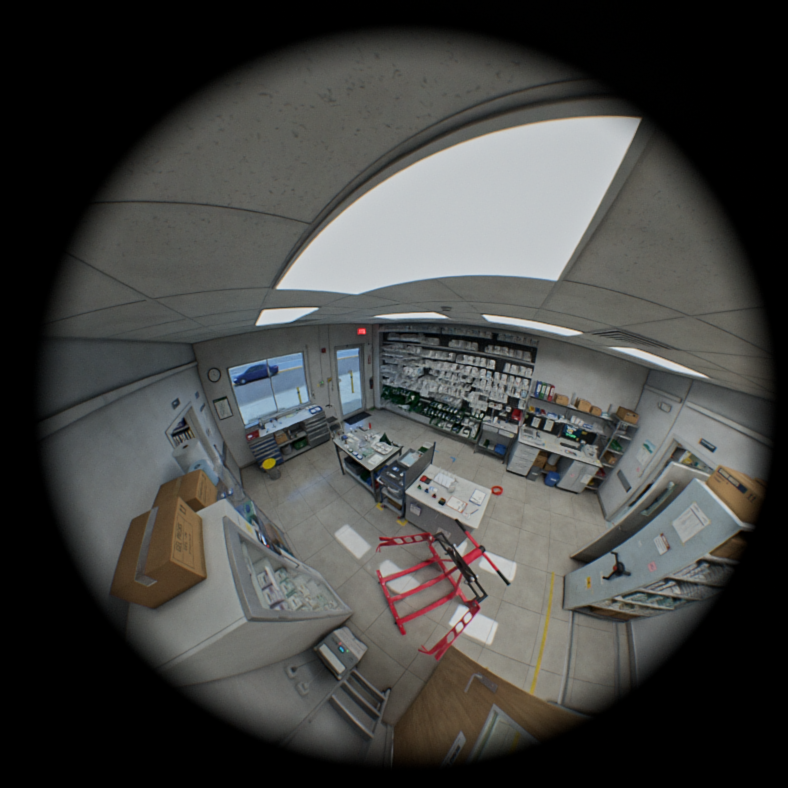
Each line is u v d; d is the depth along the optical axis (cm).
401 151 7.4
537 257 27.7
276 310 106.8
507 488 262.9
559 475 236.5
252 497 196.1
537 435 278.4
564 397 226.4
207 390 173.6
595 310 43.8
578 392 220.6
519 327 208.2
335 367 440.7
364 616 79.6
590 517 141.5
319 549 152.4
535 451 252.3
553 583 79.4
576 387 221.7
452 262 46.6
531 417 301.2
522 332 269.3
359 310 188.0
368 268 55.3
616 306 29.3
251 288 48.1
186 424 133.7
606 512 127.3
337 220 22.2
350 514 220.2
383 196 16.5
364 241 33.6
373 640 54.9
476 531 190.1
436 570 139.2
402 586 119.3
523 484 264.1
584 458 189.4
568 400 222.0
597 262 16.9
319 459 335.0
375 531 196.4
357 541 176.7
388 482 199.5
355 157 7.8
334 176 10.6
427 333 408.2
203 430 131.1
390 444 266.1
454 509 154.6
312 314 178.2
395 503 222.7
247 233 16.4
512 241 25.0
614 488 134.5
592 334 87.0
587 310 48.9
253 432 245.7
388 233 30.2
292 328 300.0
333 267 49.7
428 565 146.9
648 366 94.1
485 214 18.5
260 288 52.1
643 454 92.3
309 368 363.9
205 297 34.8
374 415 550.3
